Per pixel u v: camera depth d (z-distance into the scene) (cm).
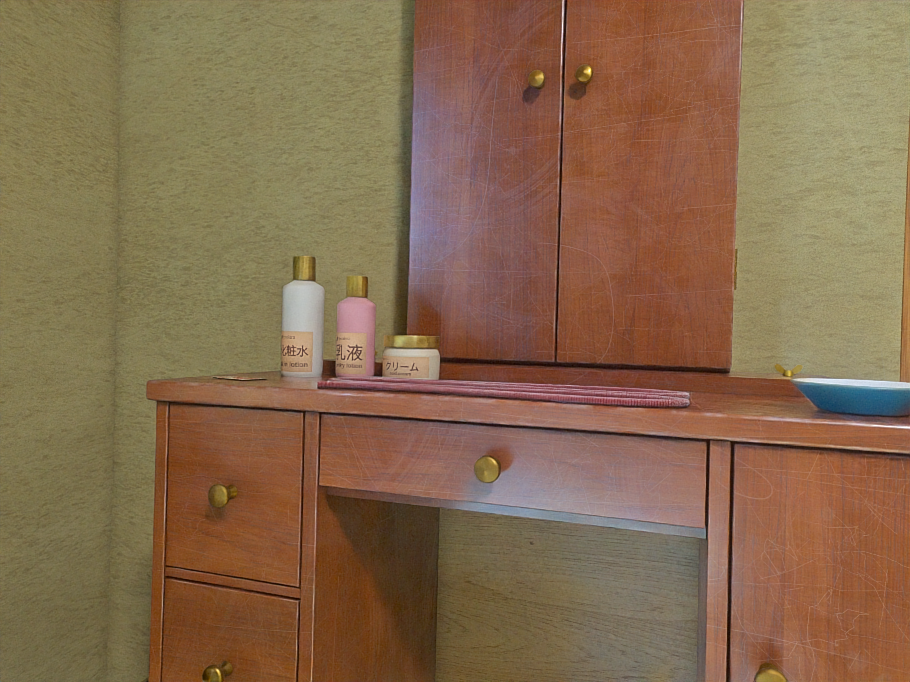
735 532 55.3
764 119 89.4
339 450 67.4
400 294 106.9
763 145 89.5
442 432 63.8
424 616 97.7
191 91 120.2
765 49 89.4
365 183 108.9
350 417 67.0
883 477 51.9
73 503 118.5
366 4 108.8
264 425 70.4
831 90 86.9
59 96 114.0
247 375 85.6
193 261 120.2
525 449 61.1
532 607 97.9
